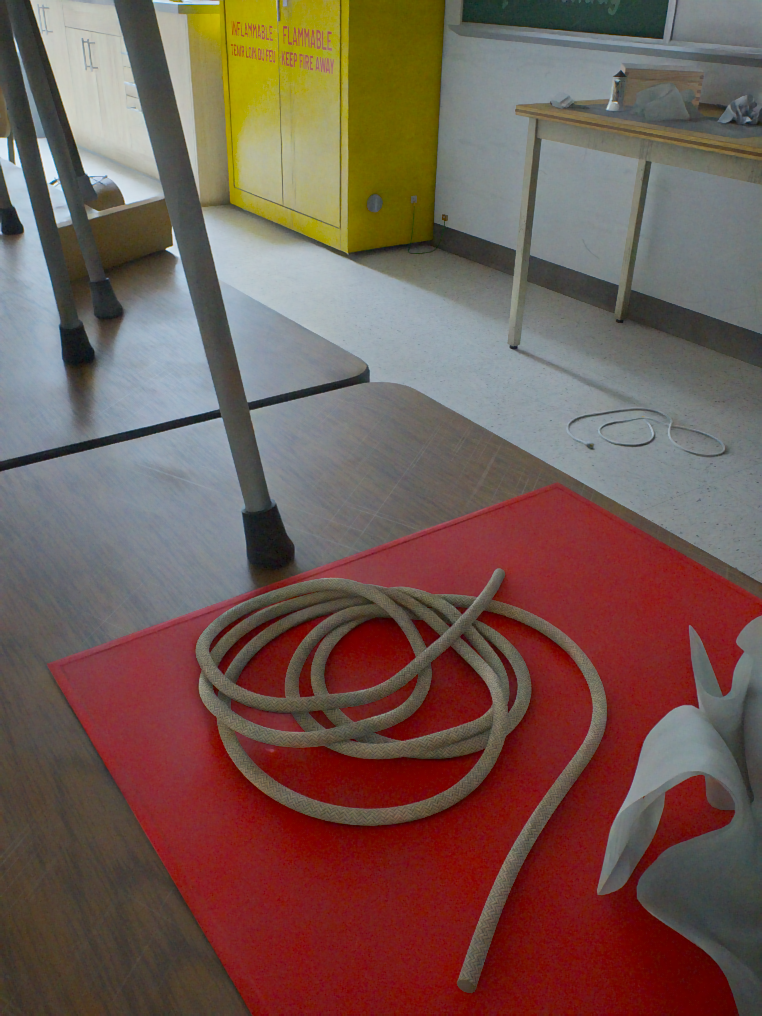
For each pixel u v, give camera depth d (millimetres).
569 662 507
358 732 438
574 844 401
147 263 1163
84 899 372
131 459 703
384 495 665
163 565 580
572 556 599
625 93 2690
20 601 544
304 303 3396
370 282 3647
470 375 2832
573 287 3532
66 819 407
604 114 2539
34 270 1124
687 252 3073
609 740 456
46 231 783
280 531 578
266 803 416
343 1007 335
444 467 705
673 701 482
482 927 356
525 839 393
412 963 351
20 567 574
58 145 911
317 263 3861
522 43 3413
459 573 579
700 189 2968
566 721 467
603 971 350
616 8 3024
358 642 517
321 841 398
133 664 496
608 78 3142
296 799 409
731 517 2125
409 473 695
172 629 522
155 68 457
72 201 934
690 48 2779
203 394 813
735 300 2974
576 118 2519
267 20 3932
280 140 4111
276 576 573
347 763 438
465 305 3427
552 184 3481
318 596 539
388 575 575
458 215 3969
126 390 816
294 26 3779
